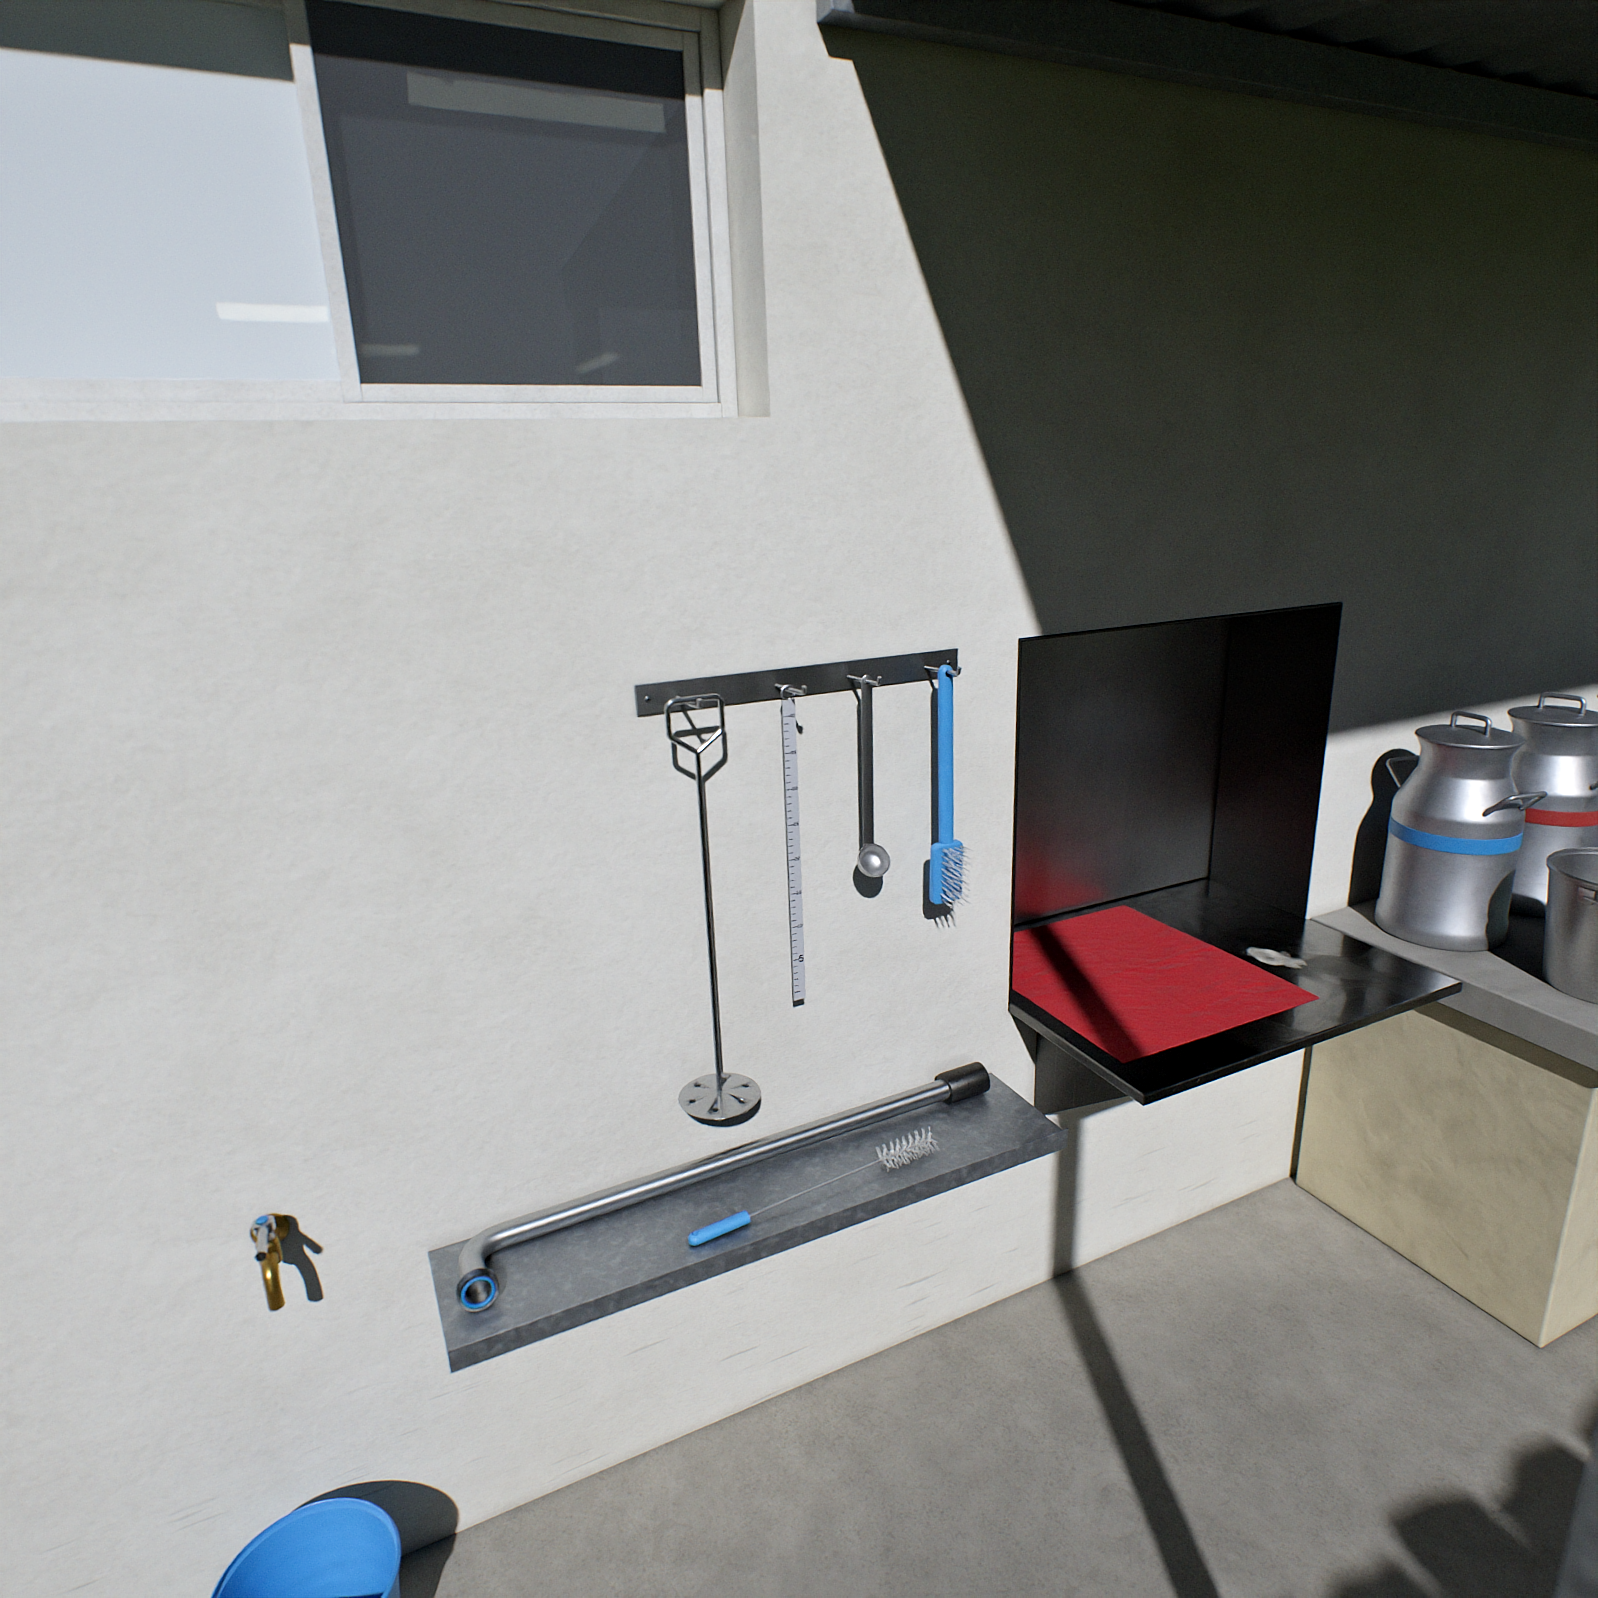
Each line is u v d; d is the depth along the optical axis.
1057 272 1.822
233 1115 1.567
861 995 2.030
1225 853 2.765
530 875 1.677
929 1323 2.347
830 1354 2.236
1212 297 1.980
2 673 1.309
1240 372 2.055
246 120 1.420
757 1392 2.171
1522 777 2.490
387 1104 1.668
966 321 1.769
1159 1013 2.137
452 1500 1.909
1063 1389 2.188
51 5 1.307
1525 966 2.284
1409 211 2.144
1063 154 1.770
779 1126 2.023
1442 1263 2.424
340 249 1.472
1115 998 2.204
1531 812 2.476
